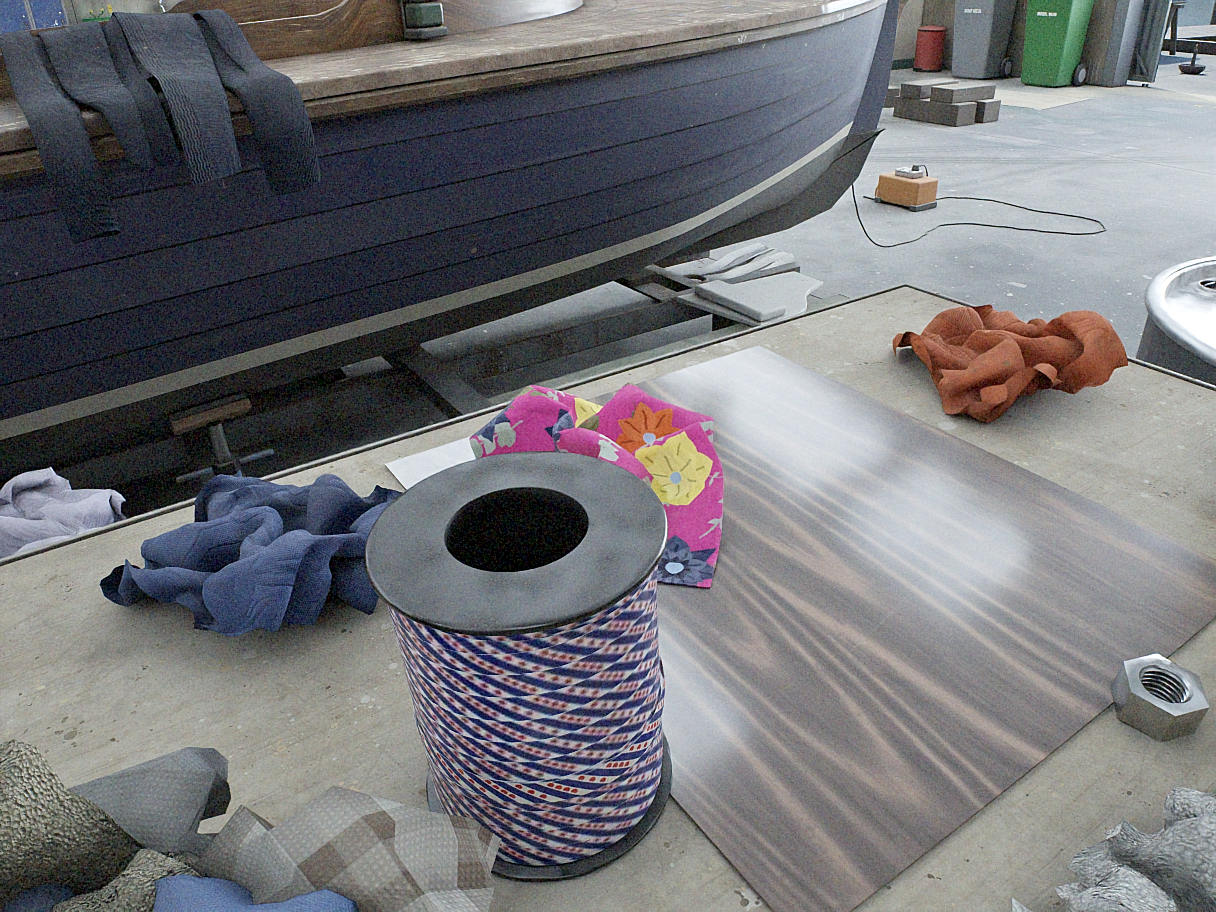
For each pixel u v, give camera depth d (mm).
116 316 1048
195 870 194
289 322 1255
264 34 1124
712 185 1761
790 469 516
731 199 1971
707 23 1429
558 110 1292
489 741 258
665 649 385
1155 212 3815
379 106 1083
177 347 1156
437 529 269
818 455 529
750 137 1760
